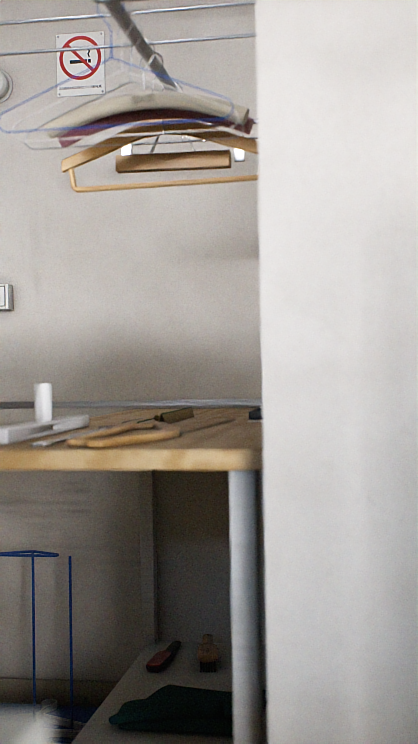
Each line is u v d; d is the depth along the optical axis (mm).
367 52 1212
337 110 1219
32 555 2523
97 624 2729
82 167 2734
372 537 1212
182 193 2682
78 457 1333
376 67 1210
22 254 2766
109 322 2721
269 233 1234
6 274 2775
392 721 1209
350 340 1216
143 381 2704
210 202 2668
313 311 1225
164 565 2694
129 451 1320
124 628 2715
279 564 1233
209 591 2672
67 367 2743
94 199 2728
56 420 1704
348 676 1218
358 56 1214
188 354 2680
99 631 2728
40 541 2759
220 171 2663
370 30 1211
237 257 2655
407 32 1203
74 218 2738
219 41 2662
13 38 2769
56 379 2749
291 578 1231
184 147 2681
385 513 1209
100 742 1938
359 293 1214
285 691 1232
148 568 2620
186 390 2682
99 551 2728
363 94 1213
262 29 1235
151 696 2172
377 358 1210
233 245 2657
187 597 2683
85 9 2730
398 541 1206
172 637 2691
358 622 1216
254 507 1309
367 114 1212
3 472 2778
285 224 1231
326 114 1221
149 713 1987
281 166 1231
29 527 2765
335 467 1220
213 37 1851
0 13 2775
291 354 1230
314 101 1224
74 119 1682
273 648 1235
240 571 1313
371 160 1211
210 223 2668
